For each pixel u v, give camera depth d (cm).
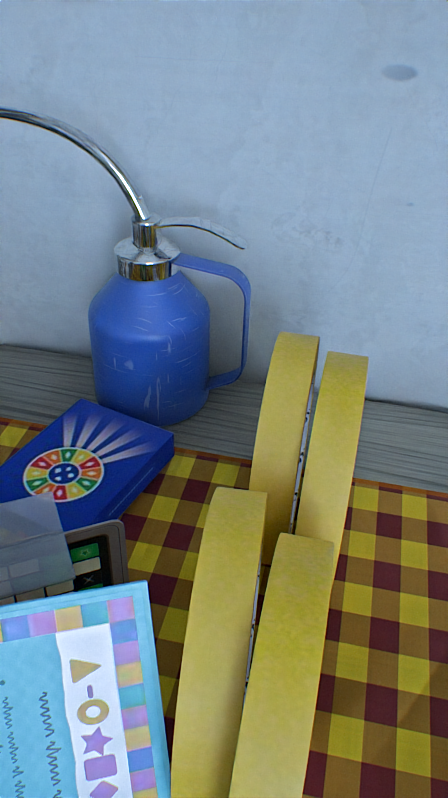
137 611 22.4
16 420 45.0
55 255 48.4
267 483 29.2
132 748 22.8
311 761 28.0
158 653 31.8
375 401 49.7
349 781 27.4
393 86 37.3
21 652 21.7
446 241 41.7
